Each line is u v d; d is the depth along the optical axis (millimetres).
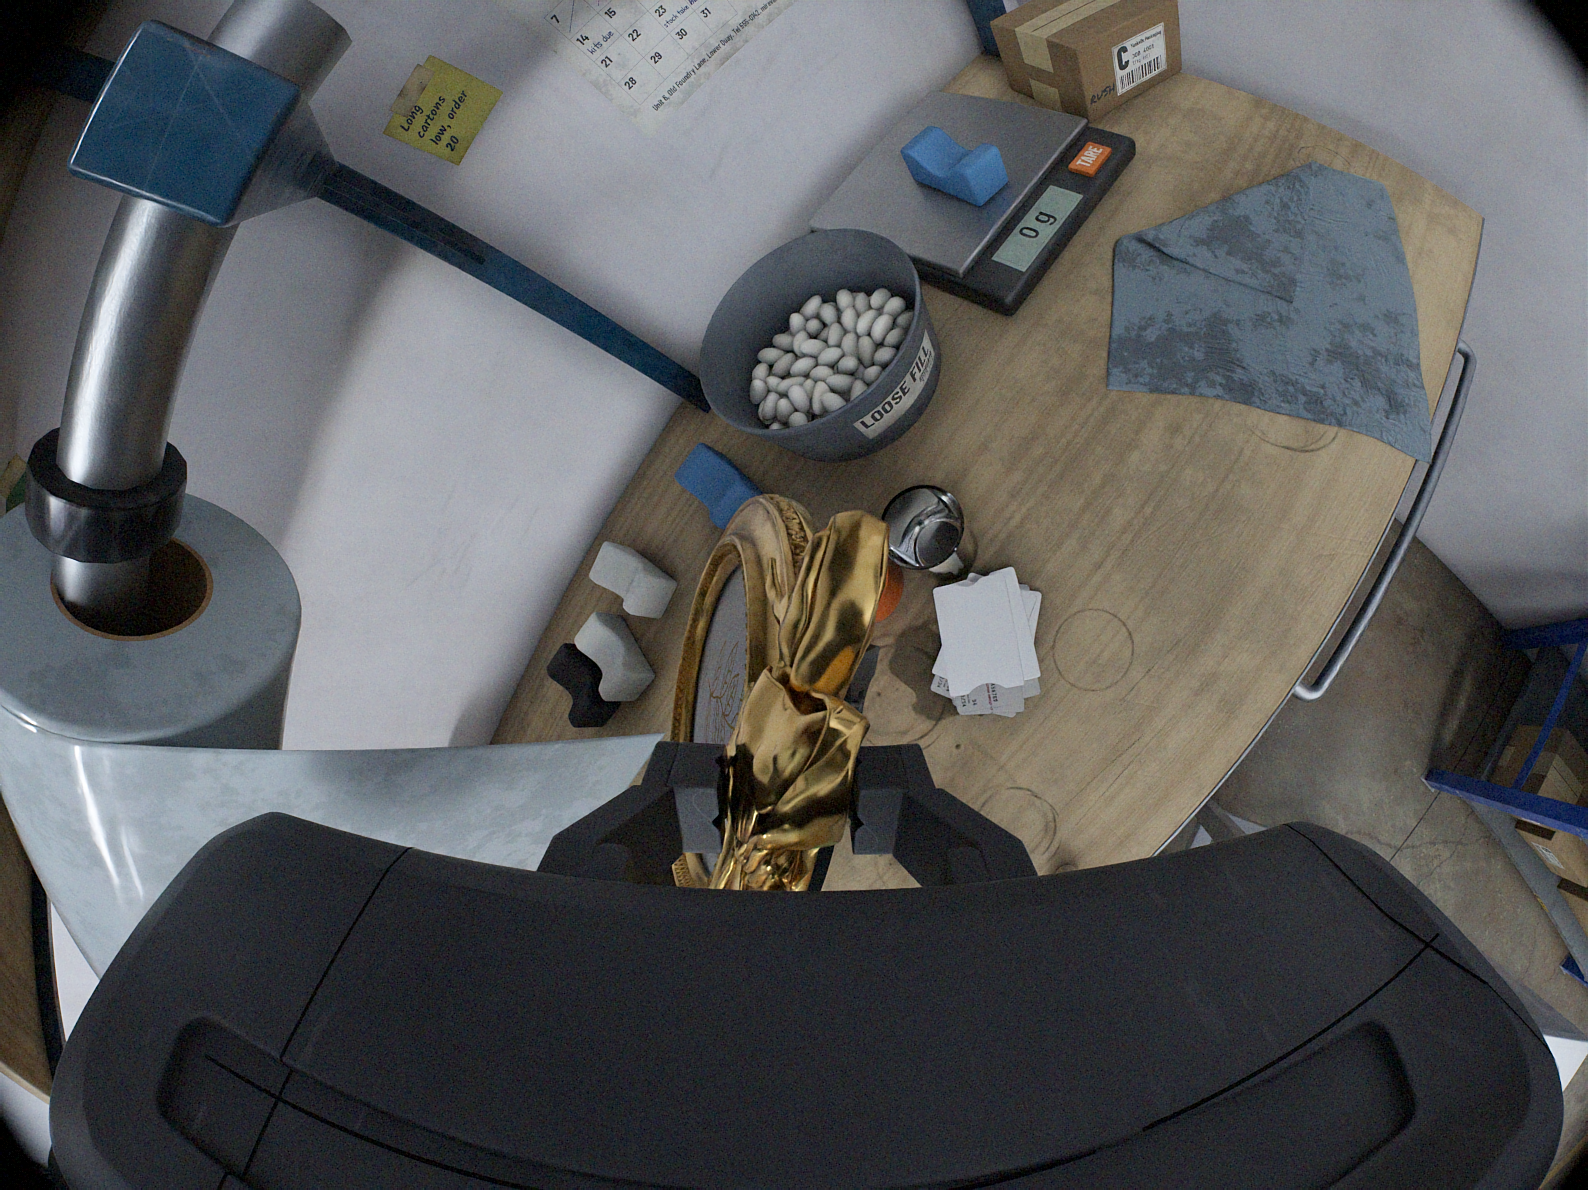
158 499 52
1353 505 287
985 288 429
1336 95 248
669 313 549
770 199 519
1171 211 370
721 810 103
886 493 492
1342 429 293
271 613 87
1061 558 409
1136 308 388
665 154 409
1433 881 614
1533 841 377
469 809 121
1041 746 400
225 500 311
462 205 325
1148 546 375
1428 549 731
